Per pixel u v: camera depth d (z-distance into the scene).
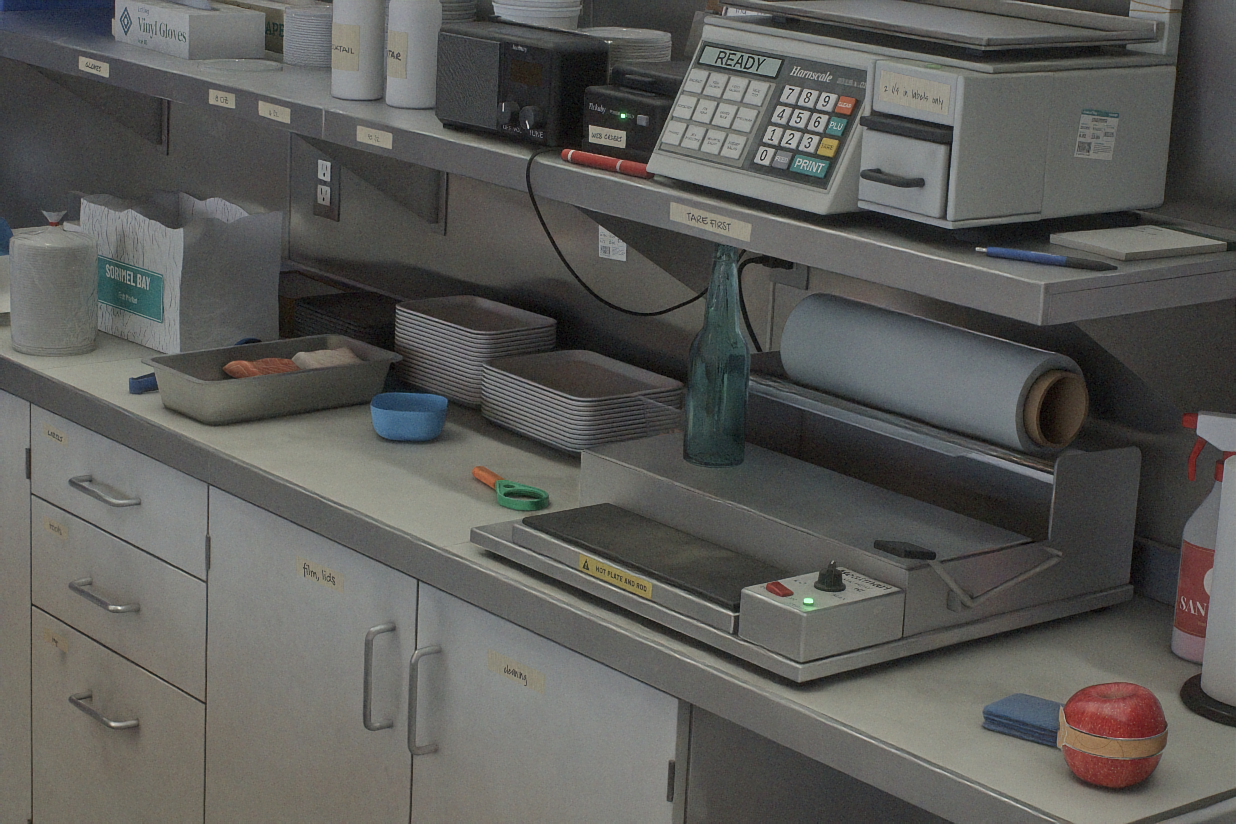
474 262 3.907
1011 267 2.575
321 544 3.224
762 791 2.843
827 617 2.617
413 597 3.085
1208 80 2.851
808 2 3.007
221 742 3.467
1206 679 2.629
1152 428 2.966
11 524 3.861
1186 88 2.874
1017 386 2.857
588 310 3.714
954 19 2.899
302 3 3.993
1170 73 2.795
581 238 3.707
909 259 2.638
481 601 2.957
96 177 4.750
